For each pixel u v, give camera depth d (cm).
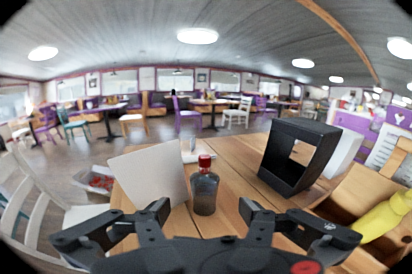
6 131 104.7
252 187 28.6
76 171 111.1
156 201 10.3
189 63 432.7
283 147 31.5
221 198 25.2
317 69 376.9
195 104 423.6
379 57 111.2
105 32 133.8
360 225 7.1
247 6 102.1
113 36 157.6
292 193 23.0
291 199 23.5
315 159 19.2
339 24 82.1
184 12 121.3
